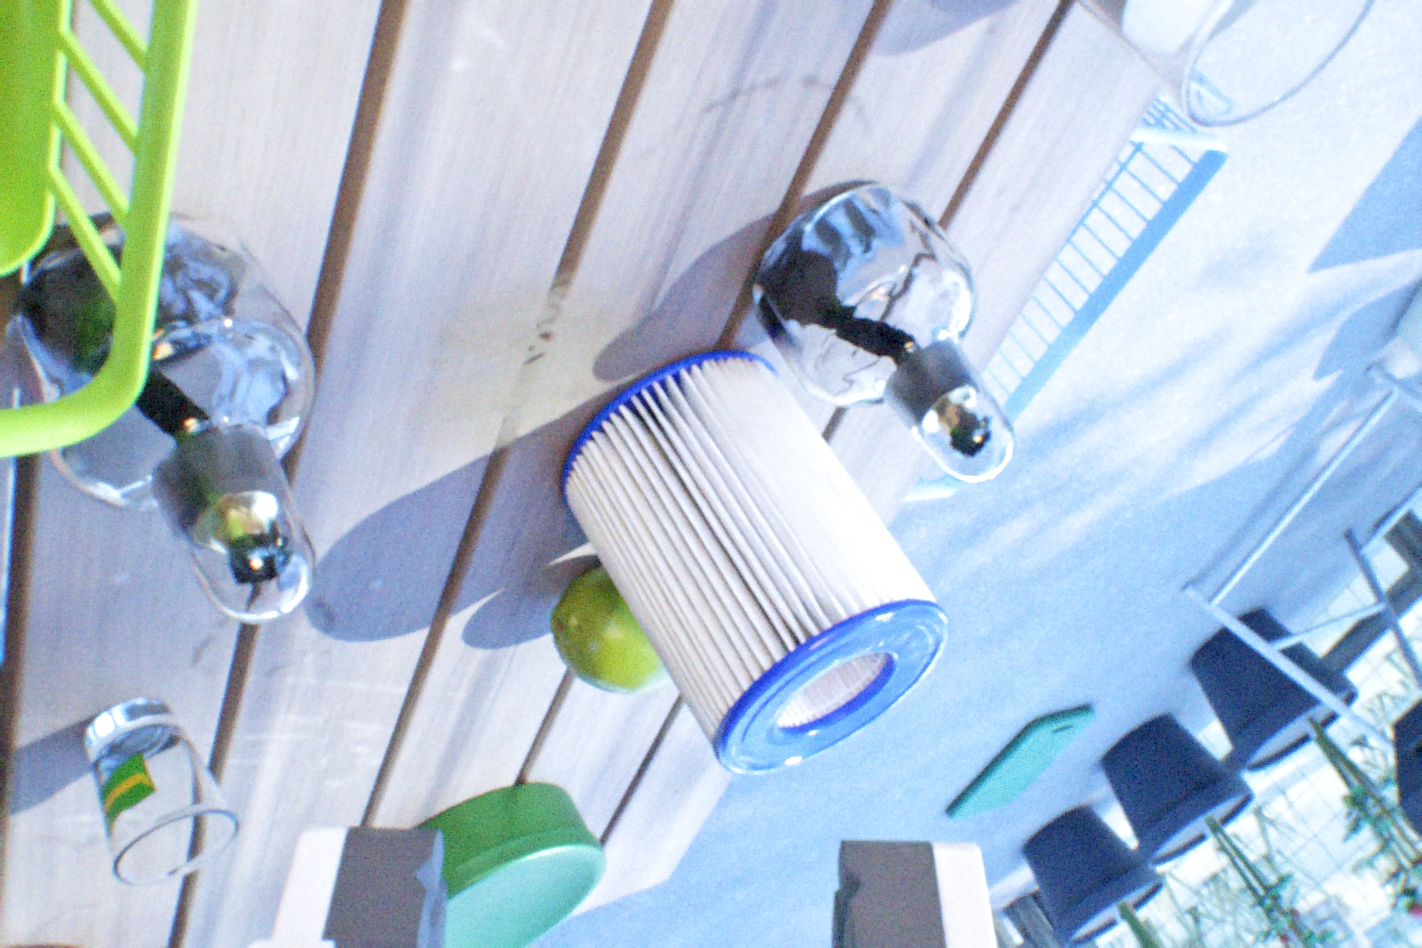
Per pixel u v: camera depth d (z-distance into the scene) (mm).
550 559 762
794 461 670
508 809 914
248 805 795
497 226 573
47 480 556
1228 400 3080
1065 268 1974
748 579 637
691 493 659
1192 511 3442
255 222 516
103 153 468
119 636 642
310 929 169
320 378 587
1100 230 2355
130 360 427
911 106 639
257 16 459
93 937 817
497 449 686
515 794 923
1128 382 2795
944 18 609
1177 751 4481
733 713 632
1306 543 4027
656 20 542
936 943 171
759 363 707
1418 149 2674
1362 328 3143
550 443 690
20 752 667
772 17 562
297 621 696
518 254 589
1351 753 6597
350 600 704
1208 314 2750
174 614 649
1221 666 4193
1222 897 7757
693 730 999
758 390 690
